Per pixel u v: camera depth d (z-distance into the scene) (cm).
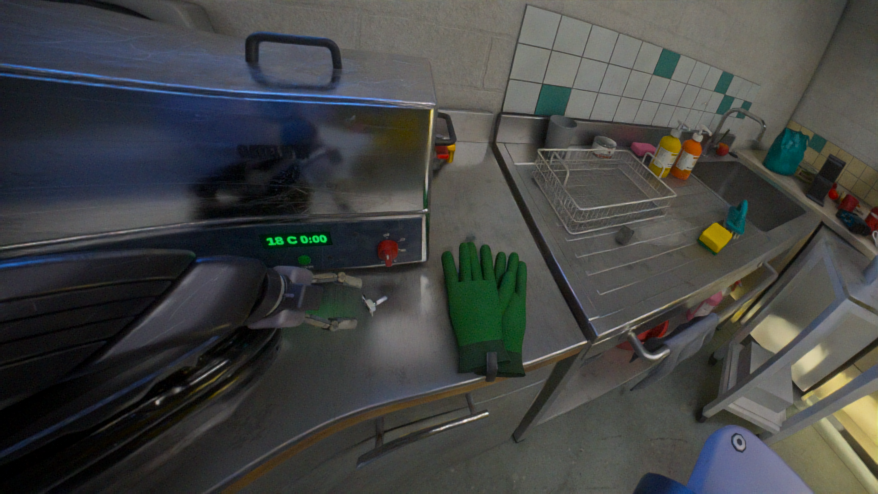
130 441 17.6
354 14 51.1
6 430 19.8
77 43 19.2
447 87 70.5
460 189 61.4
